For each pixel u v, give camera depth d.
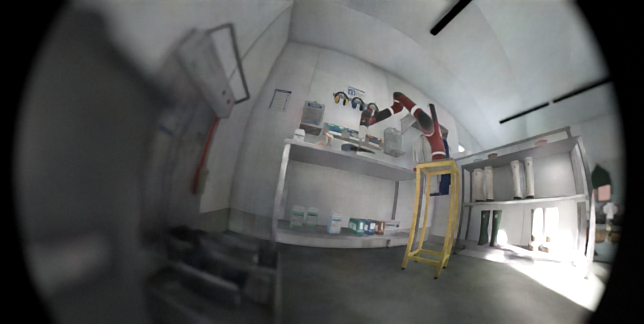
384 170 1.339
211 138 0.713
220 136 0.915
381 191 1.704
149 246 0.229
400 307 0.423
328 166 1.561
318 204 1.530
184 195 0.509
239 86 0.960
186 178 0.519
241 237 1.214
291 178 1.510
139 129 0.076
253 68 1.078
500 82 0.823
